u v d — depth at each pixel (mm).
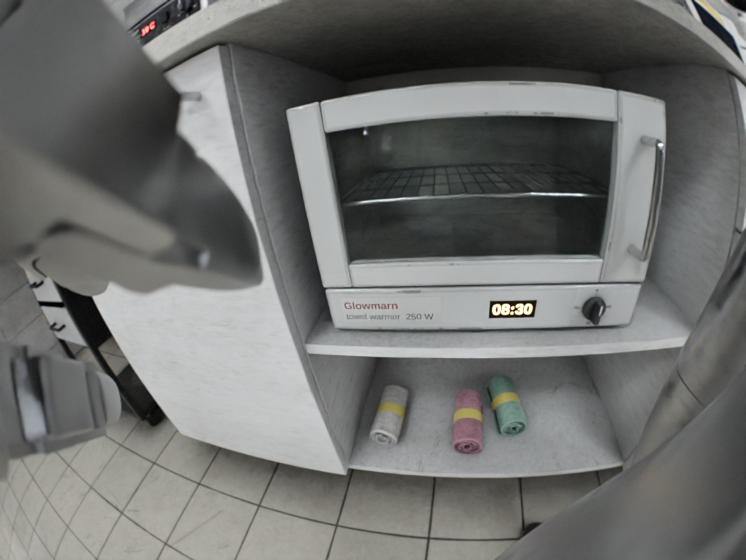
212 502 611
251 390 483
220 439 635
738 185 167
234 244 57
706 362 128
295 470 697
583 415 572
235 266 56
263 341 410
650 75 294
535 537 74
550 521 82
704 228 262
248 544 516
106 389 83
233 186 300
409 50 394
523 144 506
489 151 529
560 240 433
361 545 512
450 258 345
